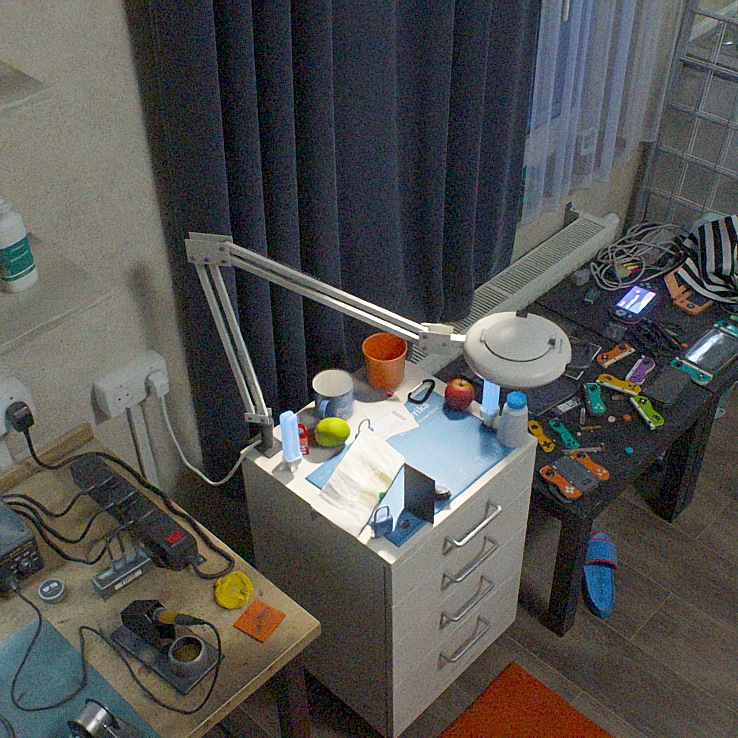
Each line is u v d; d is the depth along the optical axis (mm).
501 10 2273
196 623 1496
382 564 1888
